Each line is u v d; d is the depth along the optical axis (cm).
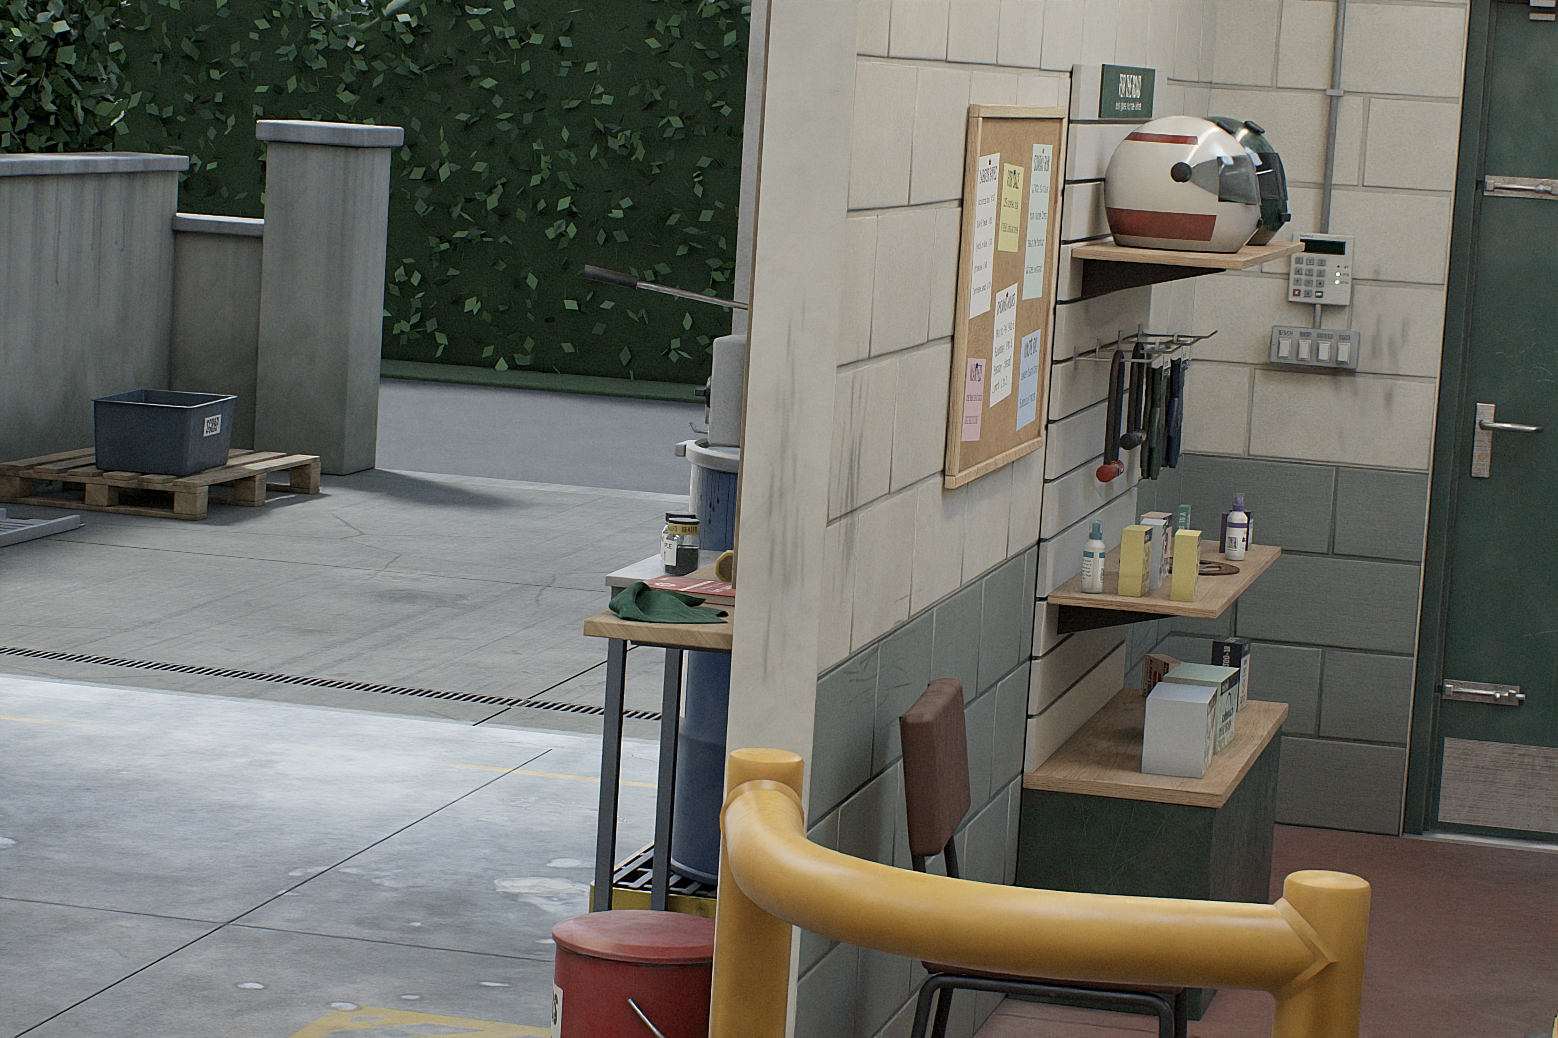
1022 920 357.0
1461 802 969.8
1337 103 946.7
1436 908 880.3
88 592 1238.7
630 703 1090.9
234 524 1432.5
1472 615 964.8
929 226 624.3
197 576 1290.3
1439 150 944.3
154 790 924.3
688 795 802.0
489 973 762.5
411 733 1022.0
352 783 948.3
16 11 1574.3
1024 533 740.7
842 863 368.2
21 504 1452.3
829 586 574.2
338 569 1328.6
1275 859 925.2
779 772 404.4
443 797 937.8
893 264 599.1
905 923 360.7
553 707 1076.8
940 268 636.7
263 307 1613.8
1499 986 805.8
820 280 562.5
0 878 819.6
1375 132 947.5
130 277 1587.2
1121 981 358.8
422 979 754.2
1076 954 356.4
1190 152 765.1
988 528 702.1
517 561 1378.3
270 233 1610.0
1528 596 961.2
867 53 568.1
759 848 378.3
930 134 618.7
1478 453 959.9
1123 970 357.1
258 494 1490.5
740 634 570.4
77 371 1543.4
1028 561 748.7
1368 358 953.1
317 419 1613.2
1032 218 709.5
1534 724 963.9
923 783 591.1
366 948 777.0
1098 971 357.3
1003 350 691.8
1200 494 965.9
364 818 906.6
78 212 1531.0
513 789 953.4
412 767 974.1
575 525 1493.8
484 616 1240.1
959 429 653.5
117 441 1452.3
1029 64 701.7
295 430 1615.9
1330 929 356.8
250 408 1630.1
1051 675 775.0
